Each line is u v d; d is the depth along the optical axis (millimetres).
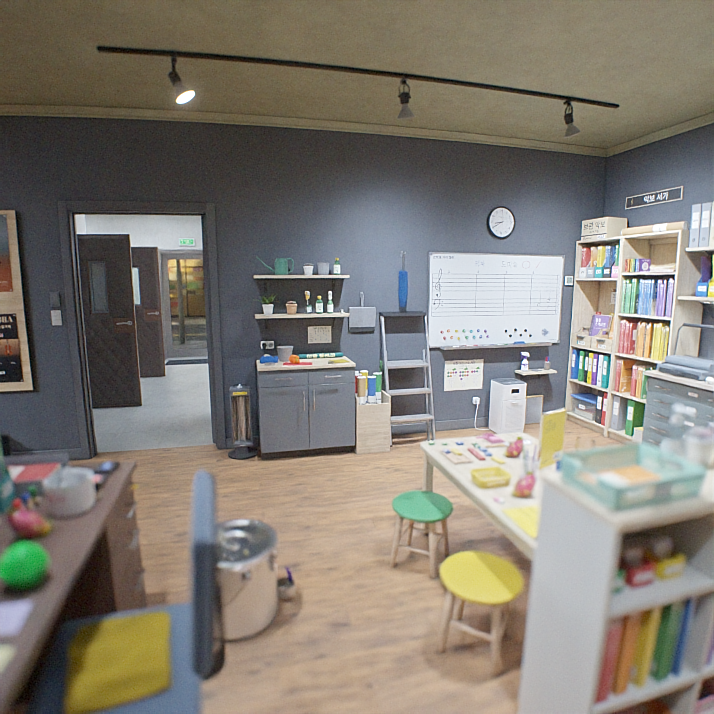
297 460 3758
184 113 3484
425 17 2238
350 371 3770
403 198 4052
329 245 3960
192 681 1097
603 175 4511
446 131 3999
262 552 1831
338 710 1503
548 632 1309
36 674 1476
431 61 2714
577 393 4808
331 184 3881
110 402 5298
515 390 4281
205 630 994
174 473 3481
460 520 2784
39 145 3303
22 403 3558
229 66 2762
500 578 1716
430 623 1919
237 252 3785
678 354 3574
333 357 4059
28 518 1227
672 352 3555
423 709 1504
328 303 3915
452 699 1541
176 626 1283
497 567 1786
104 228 8111
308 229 3895
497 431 4380
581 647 1170
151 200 3561
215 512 1108
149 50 2512
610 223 4182
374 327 4150
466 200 4198
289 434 3729
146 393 6045
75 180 3404
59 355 3573
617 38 2368
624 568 1210
